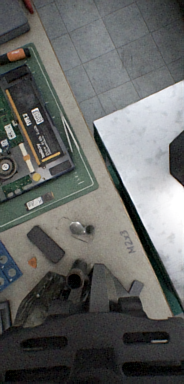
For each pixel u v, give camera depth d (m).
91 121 1.242
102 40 1.314
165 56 1.278
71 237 0.402
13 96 0.430
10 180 0.412
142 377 0.103
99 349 0.106
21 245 0.405
